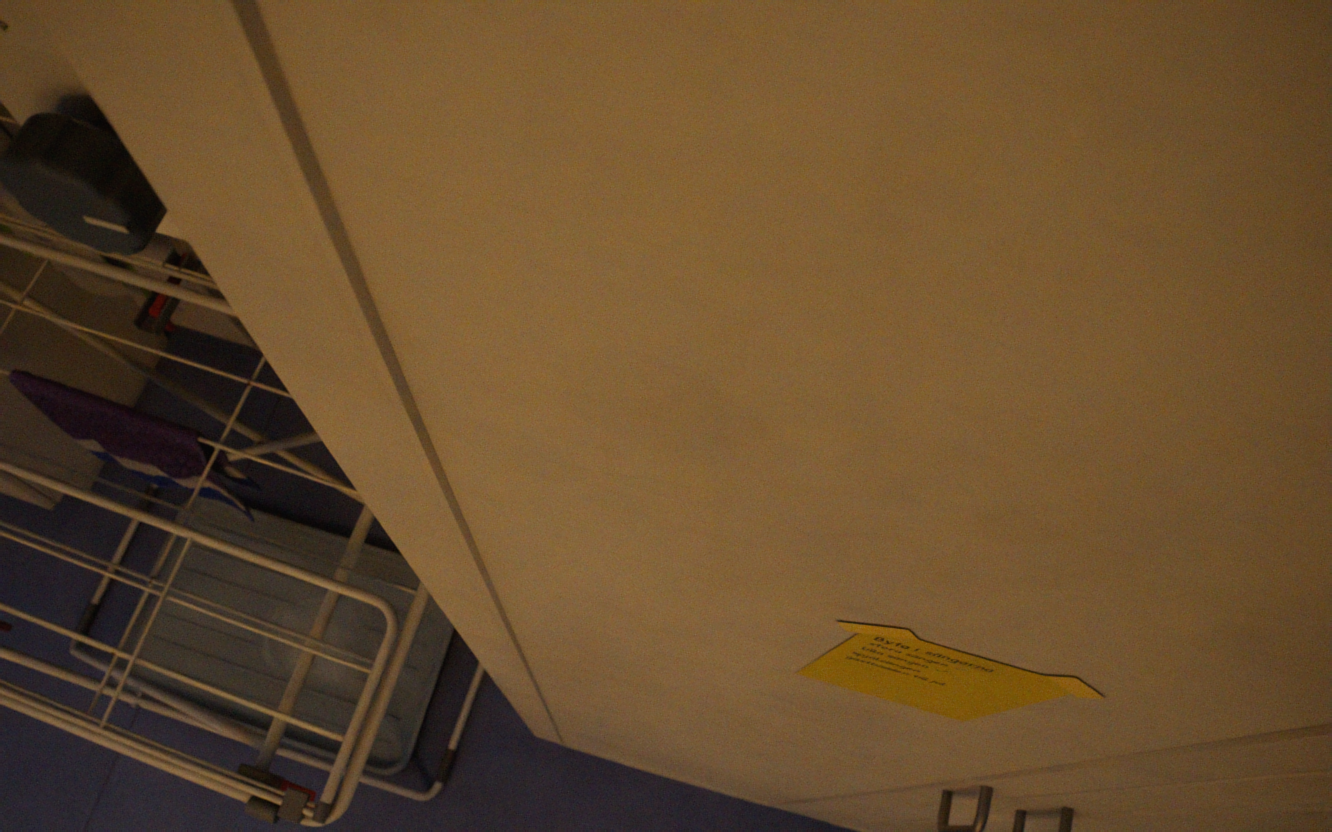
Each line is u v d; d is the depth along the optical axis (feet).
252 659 5.973
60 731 5.715
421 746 5.843
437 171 0.641
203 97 0.633
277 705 5.870
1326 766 1.388
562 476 1.142
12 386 5.313
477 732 5.899
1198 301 0.534
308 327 0.952
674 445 0.958
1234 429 0.641
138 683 4.423
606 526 1.276
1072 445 0.729
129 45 0.600
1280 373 0.569
